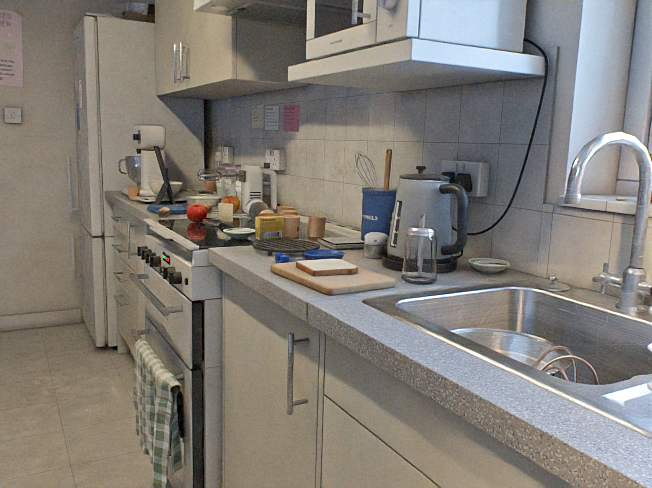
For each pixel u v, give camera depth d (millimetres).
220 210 2122
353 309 1043
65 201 3675
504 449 718
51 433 2400
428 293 1163
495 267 1353
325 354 1115
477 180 1472
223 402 1679
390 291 1180
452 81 1477
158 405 1667
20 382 2882
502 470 723
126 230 2868
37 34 3456
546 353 1012
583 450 577
